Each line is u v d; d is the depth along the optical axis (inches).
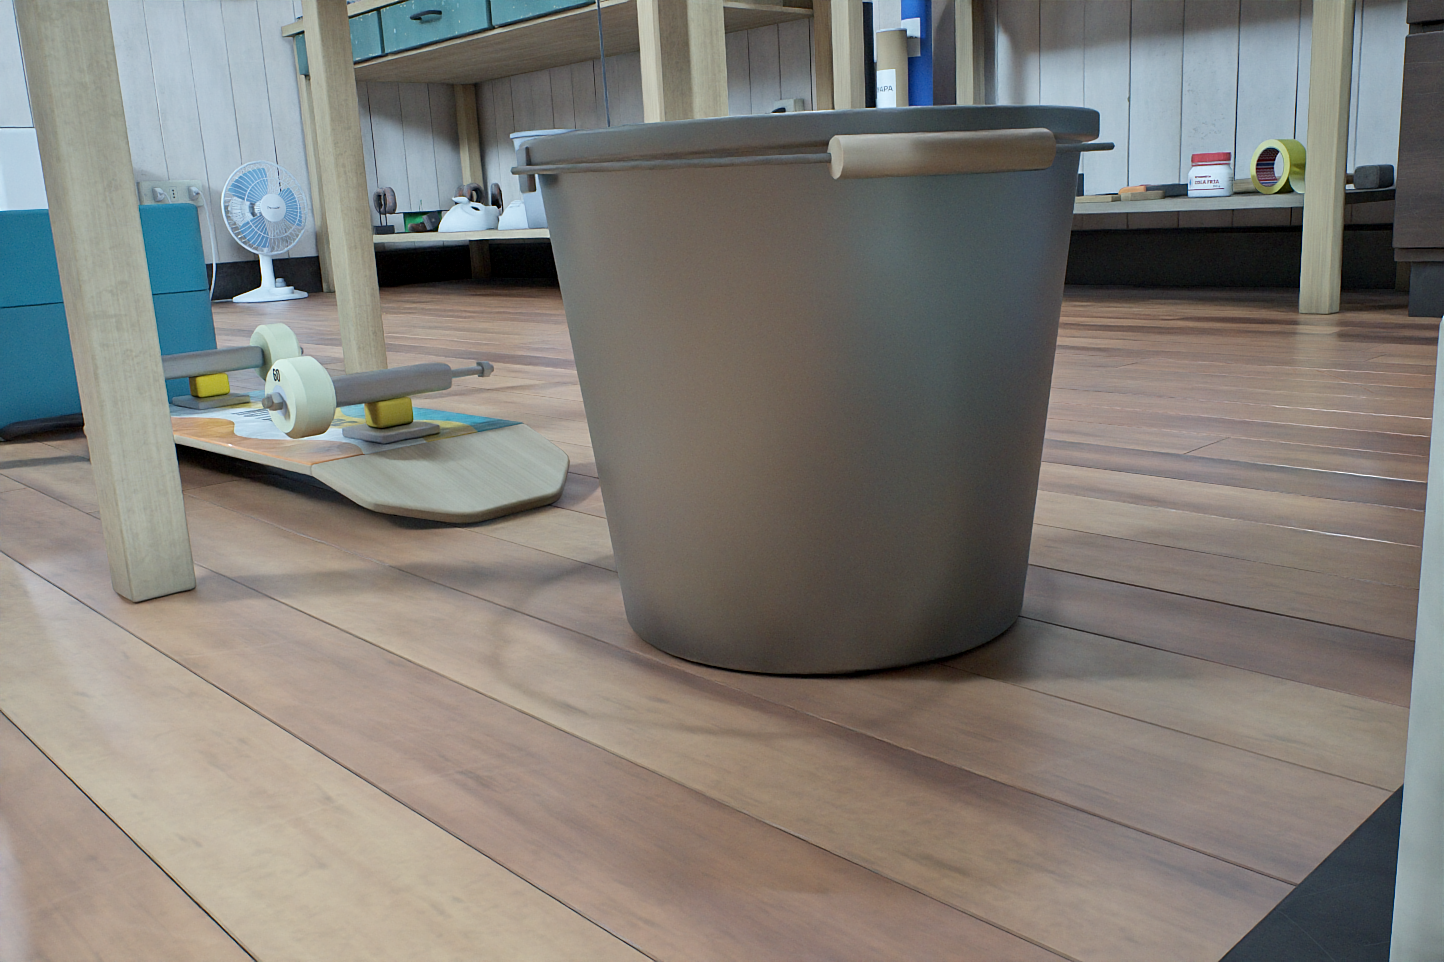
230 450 38.66
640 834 16.75
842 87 96.45
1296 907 12.88
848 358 19.85
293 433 36.17
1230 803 16.73
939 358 20.22
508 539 32.36
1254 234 93.26
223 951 14.50
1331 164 71.52
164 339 56.79
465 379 64.58
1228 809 16.57
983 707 20.28
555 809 17.58
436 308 116.79
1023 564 23.56
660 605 22.85
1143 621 23.85
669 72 38.28
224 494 39.69
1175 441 40.08
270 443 38.60
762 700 21.03
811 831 16.59
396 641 24.95
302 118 150.00
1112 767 17.95
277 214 141.01
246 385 67.04
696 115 37.90
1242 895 14.56
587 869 15.93
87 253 26.69
